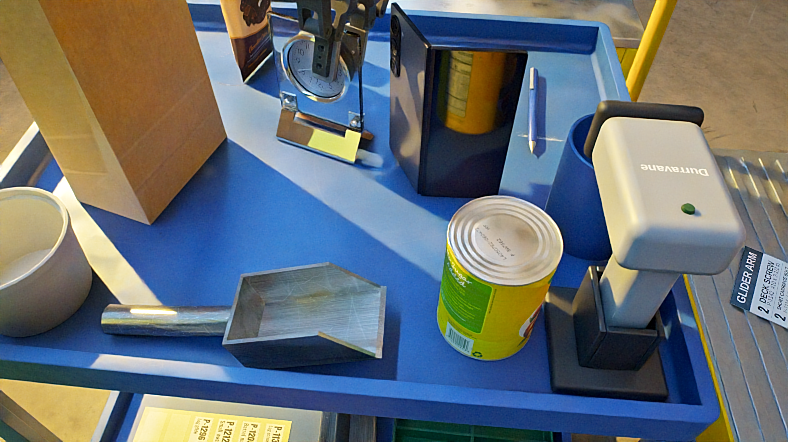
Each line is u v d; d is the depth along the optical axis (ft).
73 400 4.288
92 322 1.459
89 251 1.607
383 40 2.326
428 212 1.722
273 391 1.275
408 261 1.602
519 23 2.265
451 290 1.286
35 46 1.340
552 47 2.312
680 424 1.230
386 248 1.631
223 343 1.288
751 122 6.567
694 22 7.993
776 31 7.895
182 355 1.404
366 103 2.057
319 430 2.299
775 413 1.877
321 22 1.438
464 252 1.208
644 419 1.224
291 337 1.244
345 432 2.036
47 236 1.559
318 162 1.855
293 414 2.483
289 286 1.427
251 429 2.431
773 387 1.927
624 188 1.063
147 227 1.668
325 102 1.761
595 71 2.206
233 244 1.632
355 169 1.837
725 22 8.016
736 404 1.886
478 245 1.220
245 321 1.383
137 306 1.414
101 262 1.583
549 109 2.052
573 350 1.386
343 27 1.538
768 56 7.476
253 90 2.098
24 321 1.373
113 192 1.663
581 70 2.213
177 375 1.265
